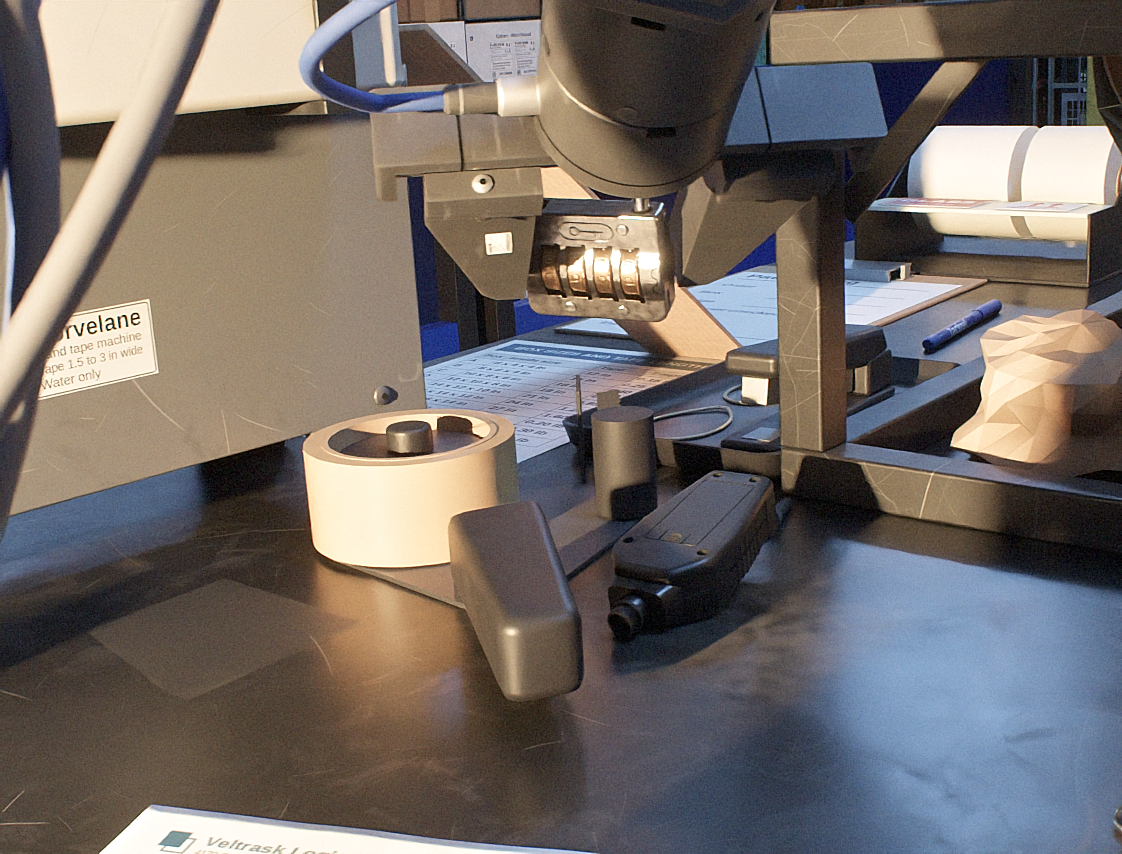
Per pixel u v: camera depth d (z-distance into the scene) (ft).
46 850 1.446
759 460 2.439
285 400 2.345
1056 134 4.270
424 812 1.481
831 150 1.422
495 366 3.469
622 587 1.890
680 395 2.986
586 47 1.169
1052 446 2.280
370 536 2.150
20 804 1.541
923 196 4.500
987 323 3.607
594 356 3.508
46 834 1.477
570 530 2.275
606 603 1.997
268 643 1.932
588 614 1.963
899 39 2.076
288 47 2.028
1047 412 2.311
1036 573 1.999
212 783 1.566
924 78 15.476
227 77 1.968
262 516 2.465
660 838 1.405
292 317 2.332
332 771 1.577
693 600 1.892
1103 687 1.650
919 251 4.672
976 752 1.526
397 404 2.507
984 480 2.154
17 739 1.694
